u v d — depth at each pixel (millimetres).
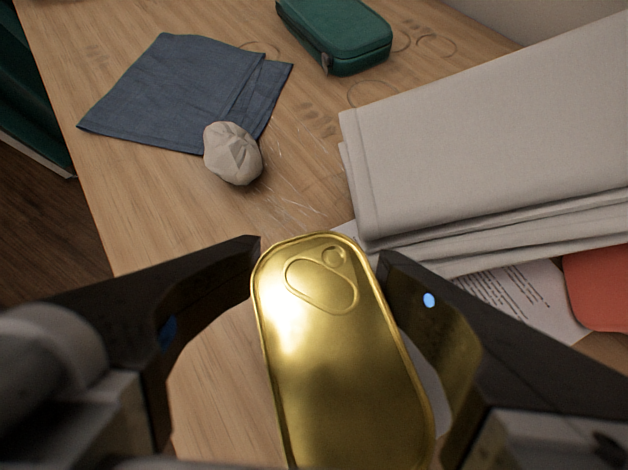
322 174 228
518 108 130
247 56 298
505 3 319
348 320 96
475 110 134
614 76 120
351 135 148
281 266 105
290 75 292
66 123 251
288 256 107
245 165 186
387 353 91
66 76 283
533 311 176
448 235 147
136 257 190
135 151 236
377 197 142
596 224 124
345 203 215
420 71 299
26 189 1211
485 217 140
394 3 370
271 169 230
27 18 333
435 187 132
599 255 163
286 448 78
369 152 147
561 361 51
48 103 924
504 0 318
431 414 81
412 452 79
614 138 114
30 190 1208
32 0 353
